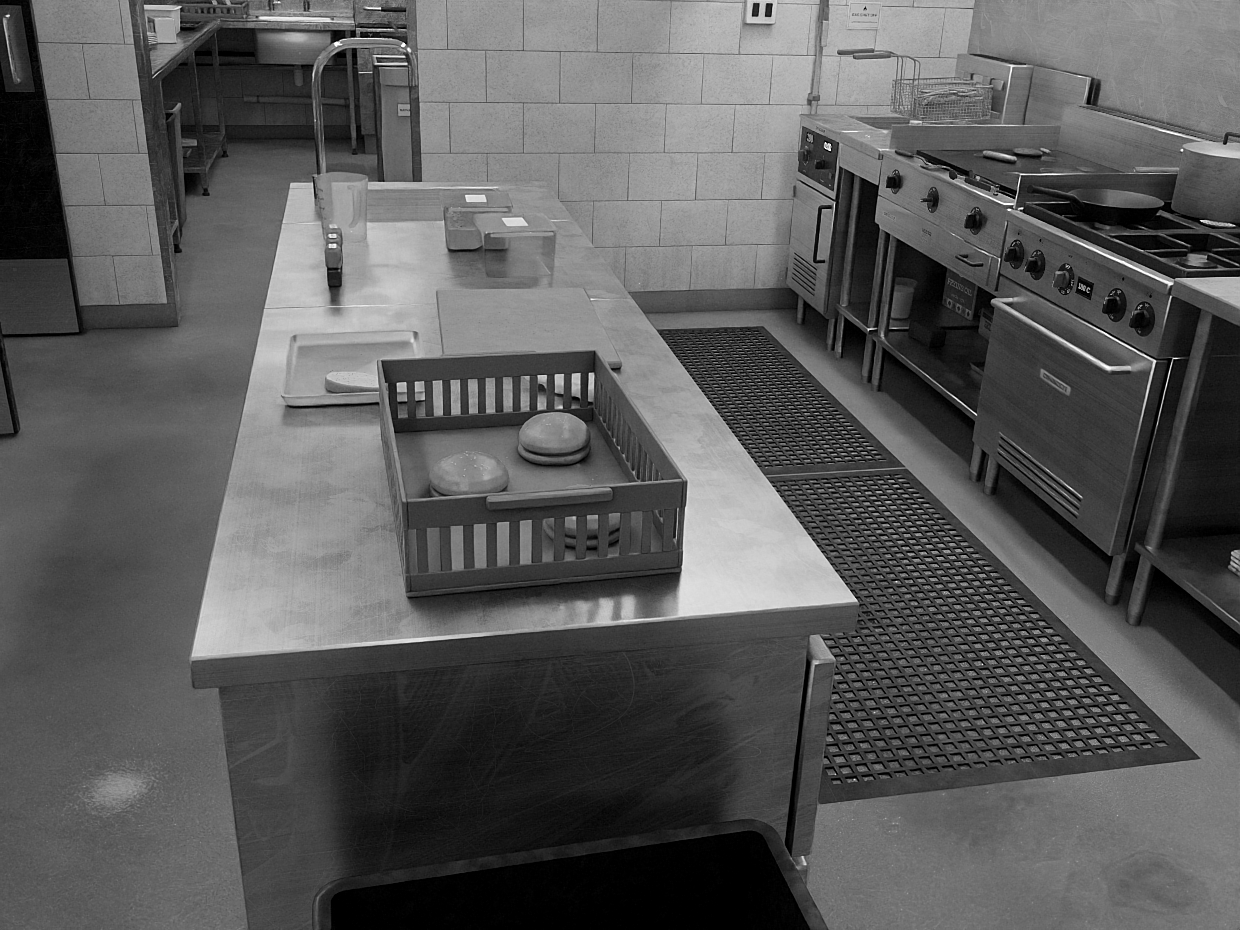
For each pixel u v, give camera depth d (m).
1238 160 3.153
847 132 4.535
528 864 1.326
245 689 1.235
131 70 4.523
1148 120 3.955
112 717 2.550
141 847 2.200
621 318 2.283
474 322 2.183
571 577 1.357
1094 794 2.433
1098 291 3.012
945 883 2.189
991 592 3.161
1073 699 2.737
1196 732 2.638
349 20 8.538
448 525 1.291
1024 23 4.710
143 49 4.498
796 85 5.079
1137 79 4.047
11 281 4.656
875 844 2.276
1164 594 3.195
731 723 1.389
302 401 1.805
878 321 4.524
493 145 4.919
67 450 3.788
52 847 2.192
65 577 3.073
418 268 2.558
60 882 2.114
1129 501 2.970
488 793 1.357
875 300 4.481
